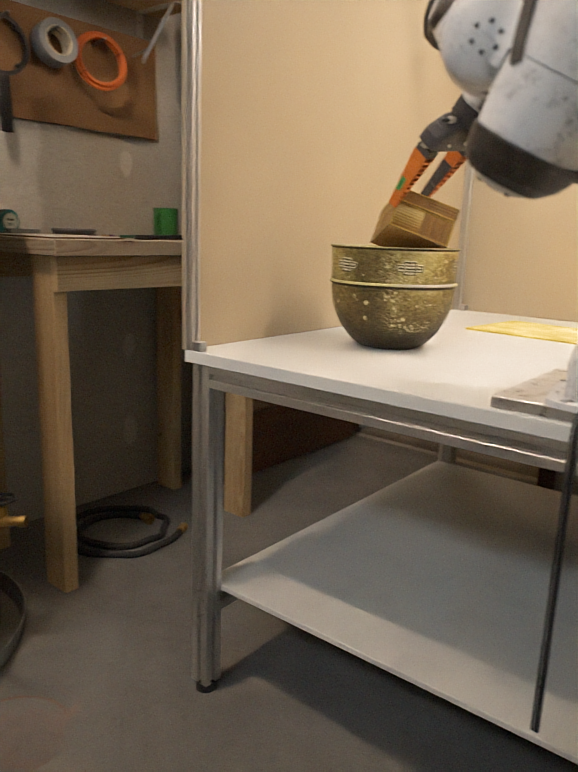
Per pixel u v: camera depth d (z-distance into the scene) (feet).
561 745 3.166
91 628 5.266
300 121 4.577
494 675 3.656
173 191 7.825
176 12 7.046
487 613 4.258
